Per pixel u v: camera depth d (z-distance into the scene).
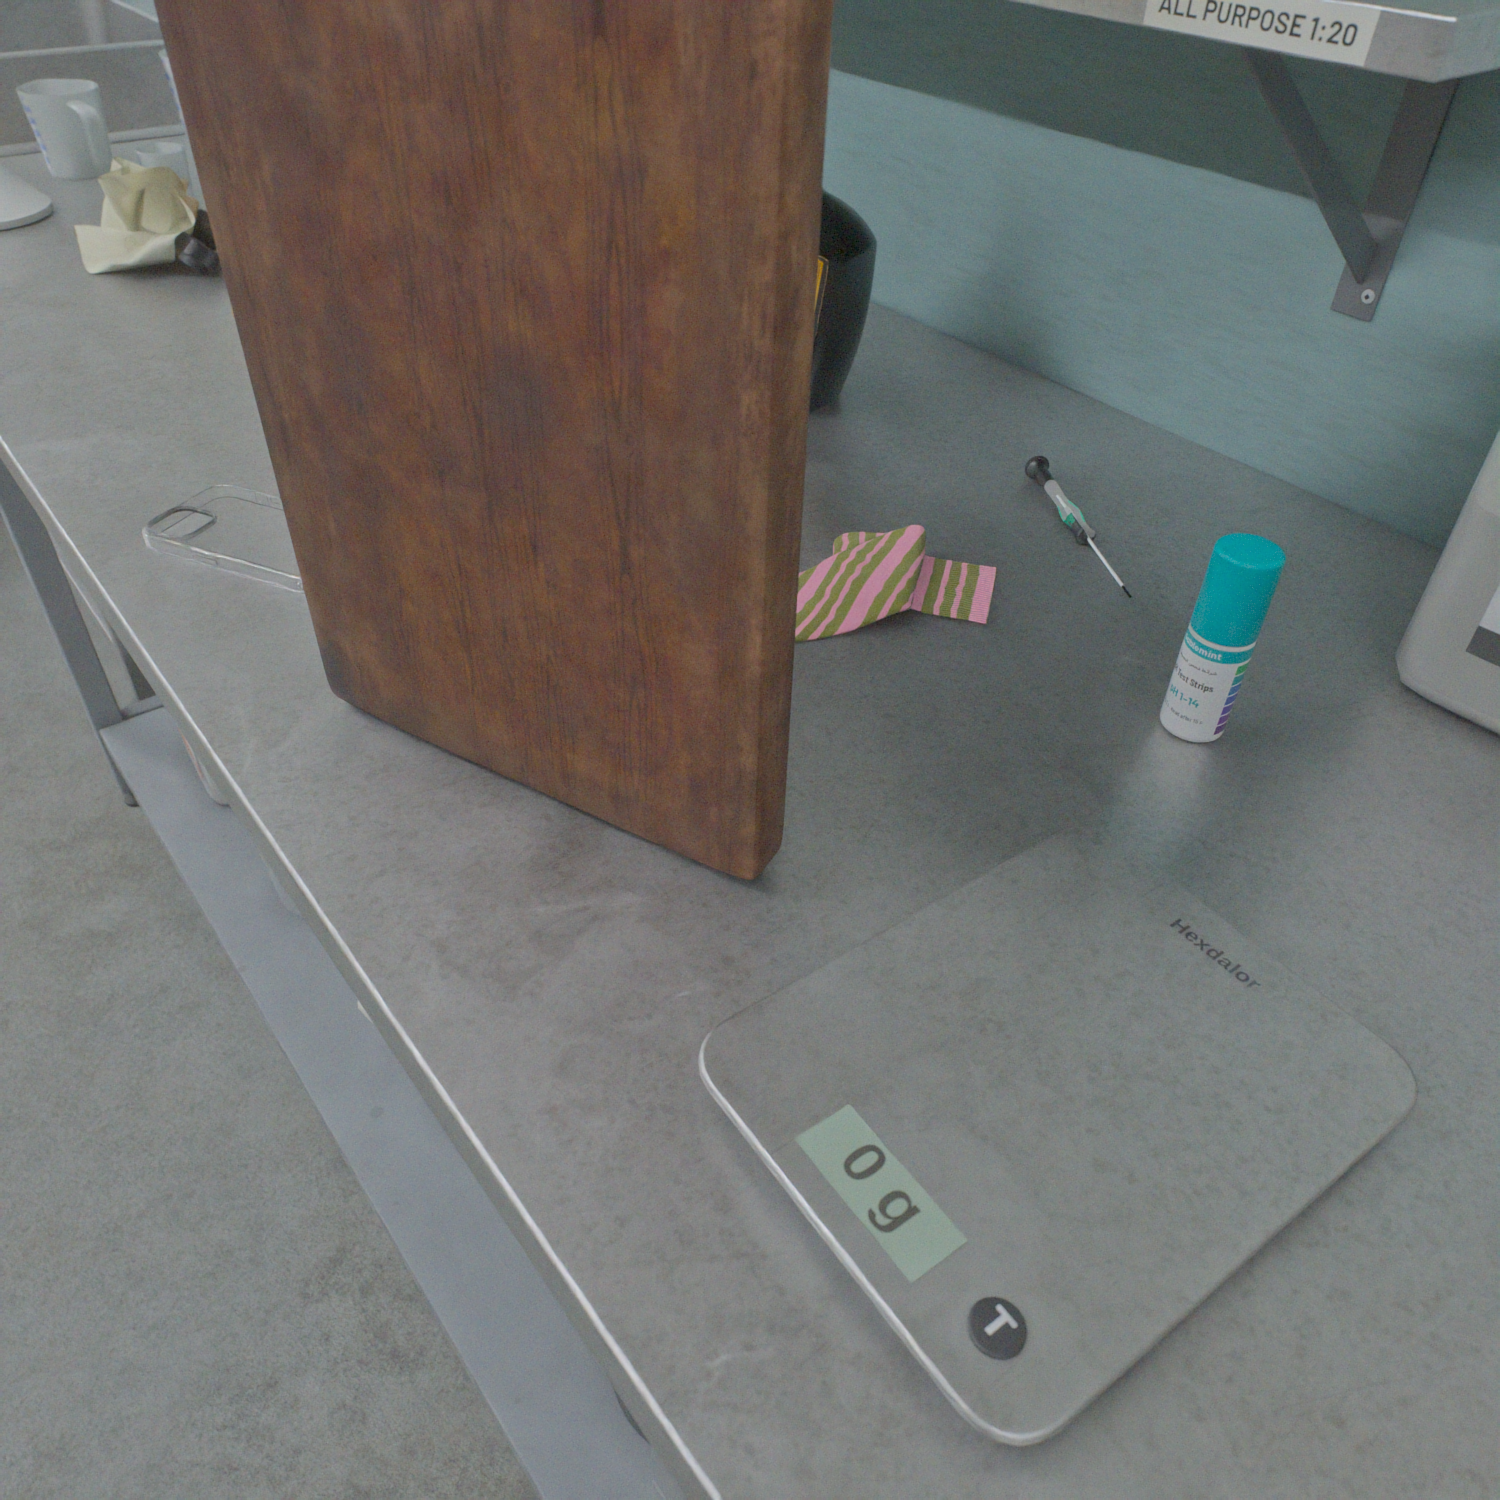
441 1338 1.229
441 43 0.354
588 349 0.389
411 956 0.479
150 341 0.958
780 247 0.338
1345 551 0.755
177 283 1.061
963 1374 0.343
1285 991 0.456
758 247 0.339
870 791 0.564
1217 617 0.555
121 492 0.765
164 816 1.584
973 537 0.754
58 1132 1.396
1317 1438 0.350
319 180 0.409
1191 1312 0.377
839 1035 0.434
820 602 0.681
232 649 0.636
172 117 1.963
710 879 0.517
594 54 0.331
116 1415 1.163
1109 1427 0.350
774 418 0.371
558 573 0.457
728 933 0.493
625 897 0.507
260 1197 1.342
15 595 2.262
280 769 0.563
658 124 0.333
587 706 0.493
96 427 0.836
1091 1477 0.340
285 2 0.375
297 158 0.409
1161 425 0.904
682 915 0.500
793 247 0.341
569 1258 0.385
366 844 0.527
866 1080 0.419
